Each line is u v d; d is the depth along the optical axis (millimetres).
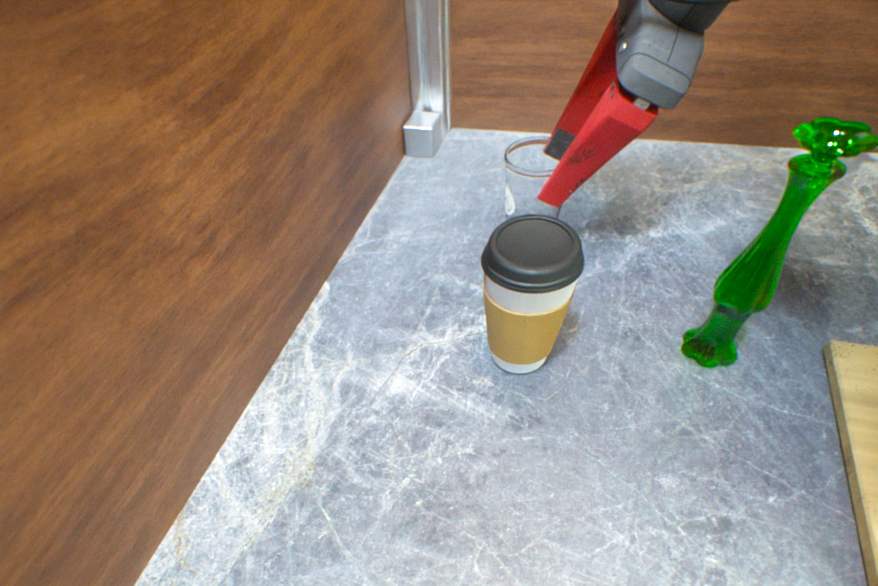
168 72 257
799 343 377
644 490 318
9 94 191
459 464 342
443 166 580
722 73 503
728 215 476
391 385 390
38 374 225
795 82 490
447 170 574
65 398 240
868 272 414
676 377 369
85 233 232
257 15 311
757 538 294
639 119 322
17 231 204
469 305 436
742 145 546
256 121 331
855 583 274
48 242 217
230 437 375
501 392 376
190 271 302
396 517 323
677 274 434
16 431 221
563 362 388
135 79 240
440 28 518
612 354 388
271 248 378
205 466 357
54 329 228
